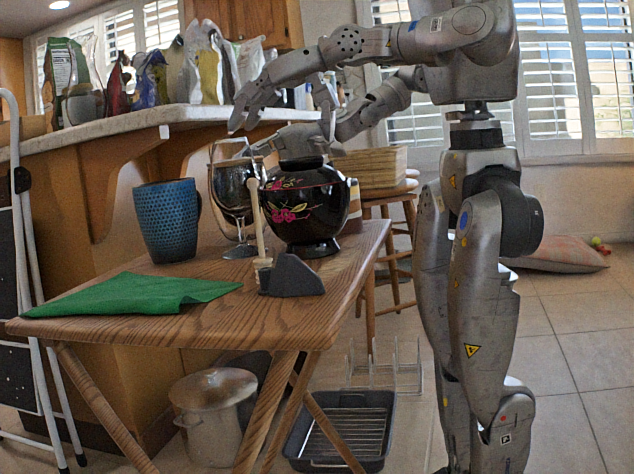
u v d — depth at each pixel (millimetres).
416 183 1812
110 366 1212
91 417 1287
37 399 1128
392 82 895
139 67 1113
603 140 2690
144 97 1079
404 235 3211
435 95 762
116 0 3370
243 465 488
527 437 721
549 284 2301
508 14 514
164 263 664
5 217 1133
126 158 1072
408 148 3046
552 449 1090
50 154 1120
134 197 650
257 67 1583
